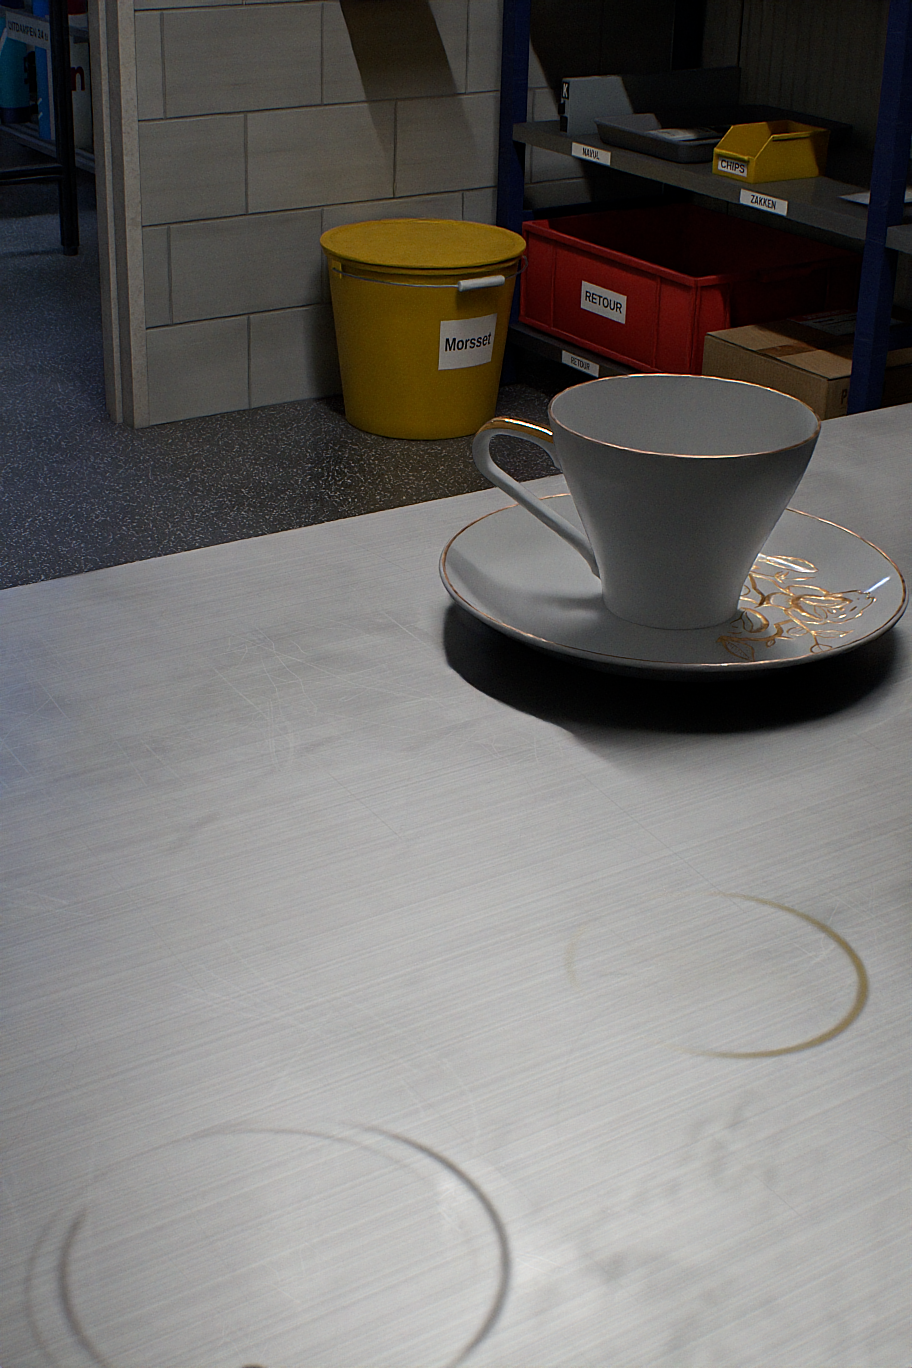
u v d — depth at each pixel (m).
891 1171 0.359
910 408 0.779
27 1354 0.313
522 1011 0.402
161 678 0.540
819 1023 0.401
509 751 0.506
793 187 3.188
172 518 3.174
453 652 0.559
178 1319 0.321
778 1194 0.353
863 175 3.298
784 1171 0.358
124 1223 0.342
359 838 0.464
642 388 0.592
